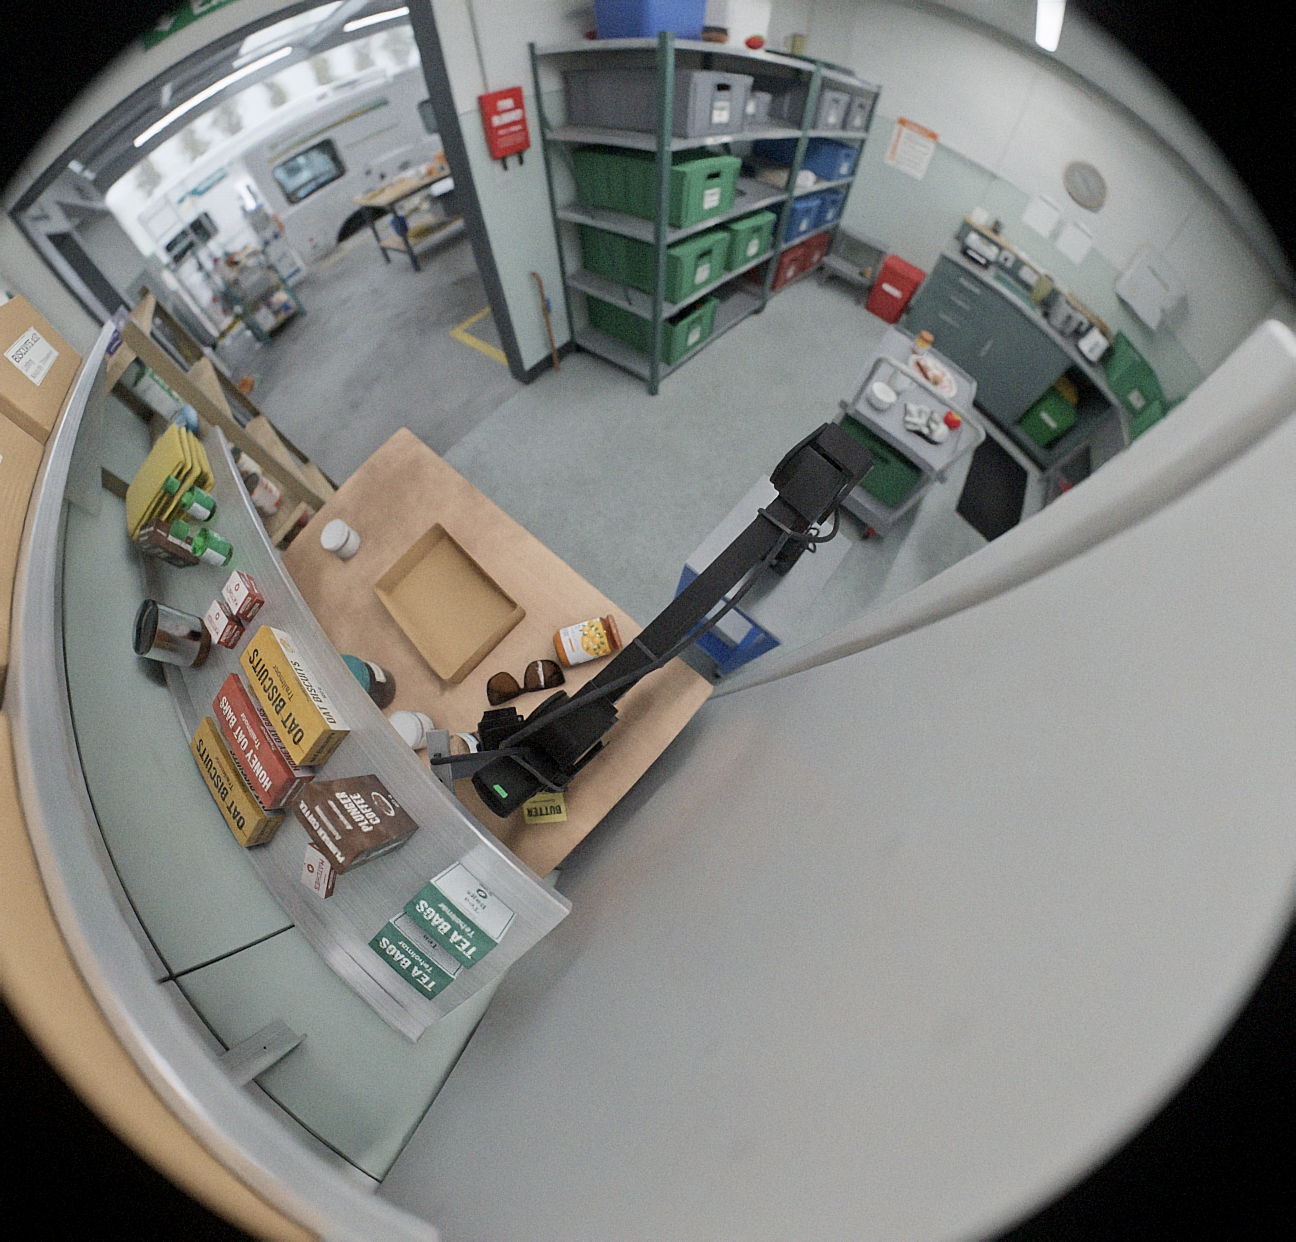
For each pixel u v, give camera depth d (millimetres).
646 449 1967
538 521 1859
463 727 734
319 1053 140
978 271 1353
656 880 326
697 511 1860
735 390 2087
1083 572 104
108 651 248
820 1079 55
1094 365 1171
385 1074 164
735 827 284
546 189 1212
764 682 656
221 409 532
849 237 2203
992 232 1295
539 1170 56
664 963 187
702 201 1150
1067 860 51
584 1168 53
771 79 910
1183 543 50
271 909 249
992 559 192
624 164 1051
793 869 174
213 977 126
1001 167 894
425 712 742
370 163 2617
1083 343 1153
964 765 120
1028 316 1294
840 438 463
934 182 1347
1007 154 781
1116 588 81
